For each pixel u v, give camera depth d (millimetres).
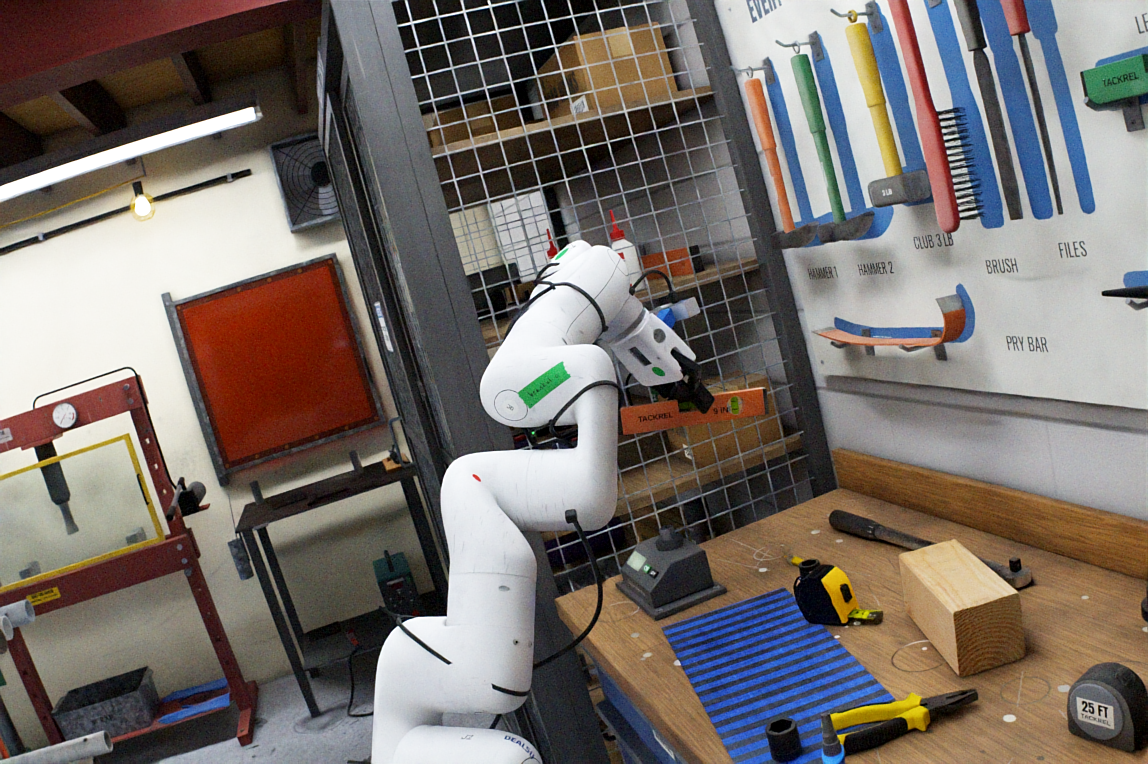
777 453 1856
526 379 952
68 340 3715
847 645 1169
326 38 1756
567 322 1074
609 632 1437
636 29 1679
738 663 1210
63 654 3782
